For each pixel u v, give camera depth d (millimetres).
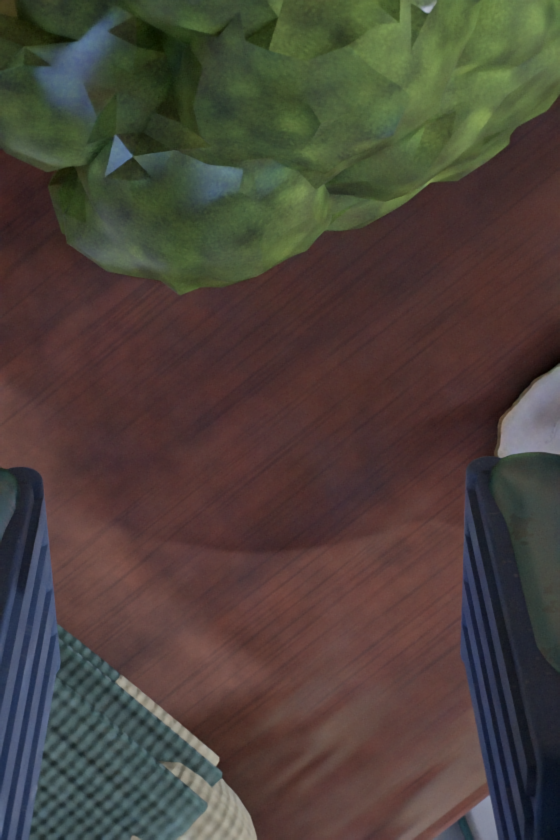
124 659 483
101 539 476
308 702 490
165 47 341
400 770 495
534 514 191
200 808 455
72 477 472
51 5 334
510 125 375
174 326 466
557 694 171
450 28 333
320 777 494
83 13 333
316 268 466
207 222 351
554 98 384
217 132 335
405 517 481
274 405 473
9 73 340
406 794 497
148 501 475
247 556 480
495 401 477
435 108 342
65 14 334
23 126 345
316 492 478
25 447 470
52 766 448
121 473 473
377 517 481
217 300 466
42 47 338
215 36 326
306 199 357
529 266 470
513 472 196
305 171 352
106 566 478
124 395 469
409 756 495
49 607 205
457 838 1201
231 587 482
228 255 358
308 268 466
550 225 469
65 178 390
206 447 473
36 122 344
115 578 479
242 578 481
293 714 490
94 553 477
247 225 354
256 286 466
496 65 352
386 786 496
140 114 345
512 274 470
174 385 470
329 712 491
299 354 470
